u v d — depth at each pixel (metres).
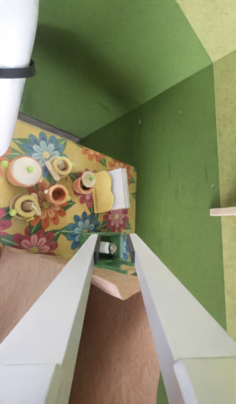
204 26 0.631
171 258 0.751
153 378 0.260
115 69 0.816
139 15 0.608
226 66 0.718
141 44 0.701
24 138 0.510
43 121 1.245
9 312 0.305
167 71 0.812
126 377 0.284
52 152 0.562
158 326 0.053
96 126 1.272
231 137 0.662
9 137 0.214
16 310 0.292
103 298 0.379
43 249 0.515
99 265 0.525
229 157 0.656
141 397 0.262
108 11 0.601
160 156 0.874
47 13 0.616
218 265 0.625
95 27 0.651
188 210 0.732
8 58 0.167
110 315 0.351
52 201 0.505
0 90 0.178
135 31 0.657
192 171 0.747
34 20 0.167
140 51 0.729
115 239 0.644
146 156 0.938
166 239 0.781
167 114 0.885
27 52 0.175
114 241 0.646
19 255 0.351
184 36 0.665
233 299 0.580
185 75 0.828
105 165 0.703
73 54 0.756
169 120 0.871
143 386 0.264
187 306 0.056
